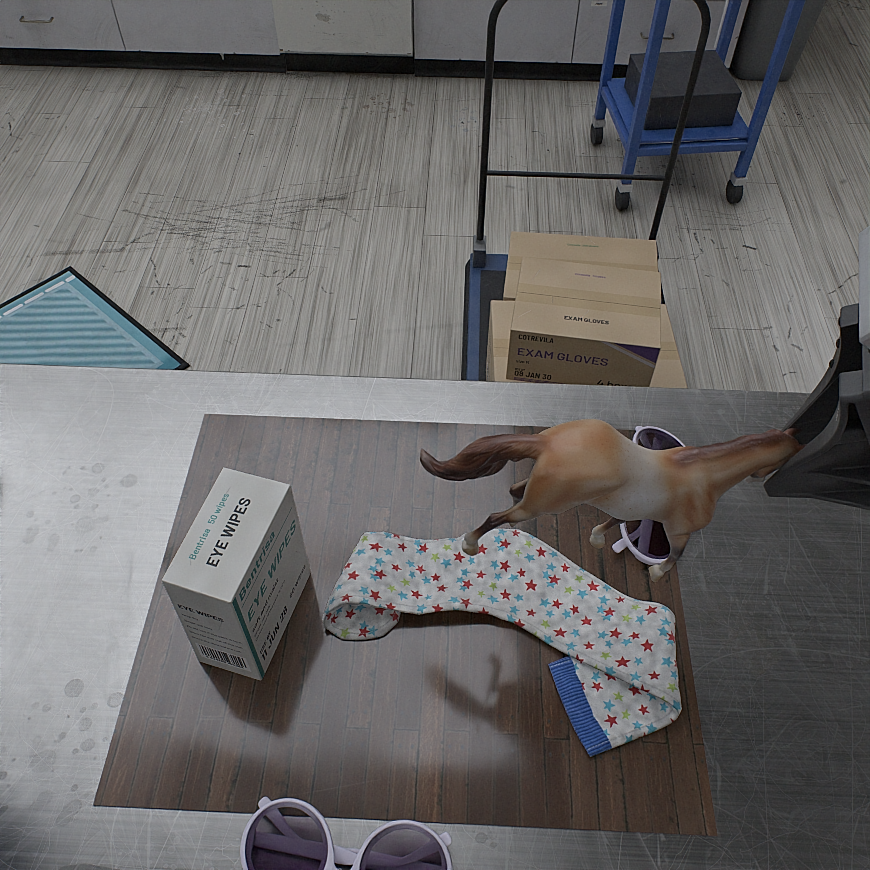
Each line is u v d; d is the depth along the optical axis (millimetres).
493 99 2872
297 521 643
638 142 2312
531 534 735
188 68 2986
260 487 608
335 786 602
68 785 603
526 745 621
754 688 650
